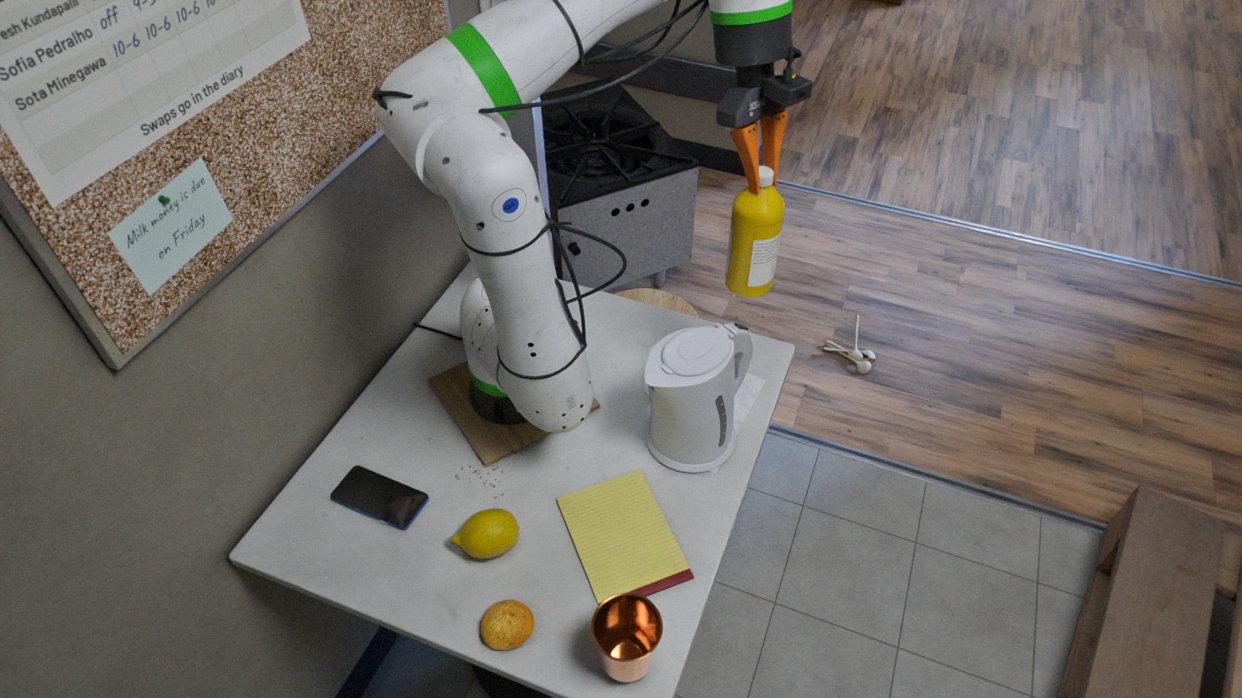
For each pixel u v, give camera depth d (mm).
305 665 1597
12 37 762
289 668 1546
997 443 2351
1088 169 3301
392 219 1455
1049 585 2049
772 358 1568
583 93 945
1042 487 2249
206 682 1324
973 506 2205
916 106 3628
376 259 1442
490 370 1265
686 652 1171
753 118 1076
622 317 1642
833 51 3975
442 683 1868
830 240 2979
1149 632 1750
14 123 784
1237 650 1726
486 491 1355
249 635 1398
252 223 1108
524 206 922
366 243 1401
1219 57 3949
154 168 941
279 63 1076
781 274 2848
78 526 1006
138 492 1080
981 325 2682
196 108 972
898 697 1856
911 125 3520
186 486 1159
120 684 1147
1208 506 2214
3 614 945
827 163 3318
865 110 3602
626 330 1616
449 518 1319
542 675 1147
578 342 1148
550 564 1264
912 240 2982
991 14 4261
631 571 1251
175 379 1085
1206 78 3810
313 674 1636
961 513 2189
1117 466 2300
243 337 1183
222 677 1360
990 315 2715
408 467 1387
